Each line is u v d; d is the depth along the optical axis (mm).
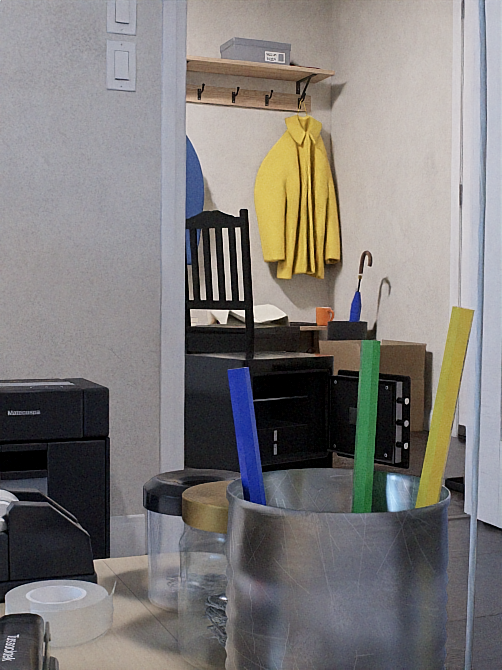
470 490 2714
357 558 318
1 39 2126
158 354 2293
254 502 367
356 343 4721
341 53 5198
